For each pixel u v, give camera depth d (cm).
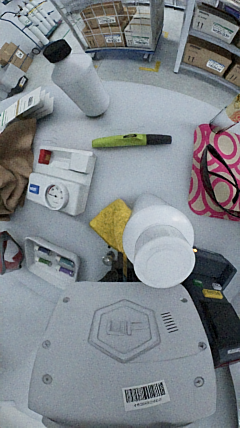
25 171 22.5
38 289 34.1
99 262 26.1
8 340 17.4
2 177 16.4
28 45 56.6
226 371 13.2
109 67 80.6
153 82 79.4
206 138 16.2
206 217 19.7
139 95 16.8
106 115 18.9
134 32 35.4
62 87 10.3
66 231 25.9
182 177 19.2
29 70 89.9
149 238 5.7
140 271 5.9
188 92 75.4
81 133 20.5
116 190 21.9
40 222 26.9
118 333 5.1
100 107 16.3
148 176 20.3
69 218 25.0
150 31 33.3
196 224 20.4
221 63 36.1
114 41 50.7
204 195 18.6
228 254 20.2
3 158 22.0
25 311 28.6
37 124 21.5
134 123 18.5
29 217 27.3
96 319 6.0
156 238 5.4
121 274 13.3
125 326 5.6
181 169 18.9
